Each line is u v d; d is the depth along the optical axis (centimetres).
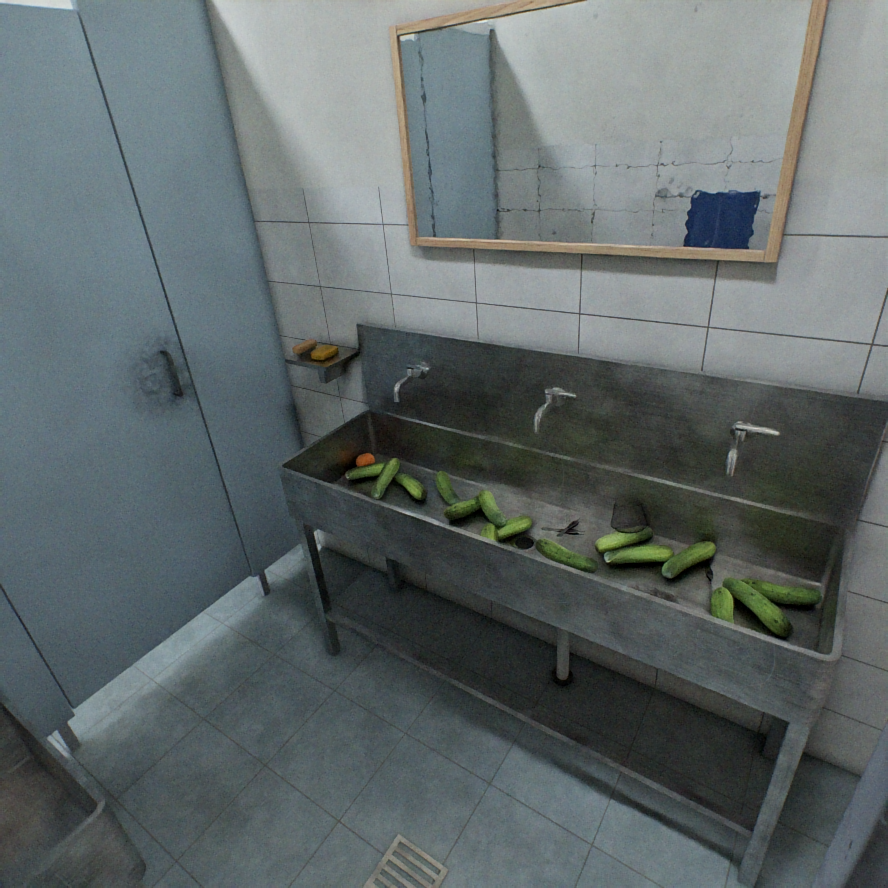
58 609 167.7
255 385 208.8
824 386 120.2
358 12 141.2
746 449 132.2
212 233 182.3
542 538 150.7
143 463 179.9
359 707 187.4
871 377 114.9
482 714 181.9
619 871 141.6
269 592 237.7
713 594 130.6
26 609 160.4
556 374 151.4
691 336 130.8
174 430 186.3
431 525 139.5
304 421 227.9
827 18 96.0
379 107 149.3
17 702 163.3
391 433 195.8
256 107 172.0
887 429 117.3
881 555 128.7
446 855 147.6
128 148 156.6
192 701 194.2
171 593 198.5
